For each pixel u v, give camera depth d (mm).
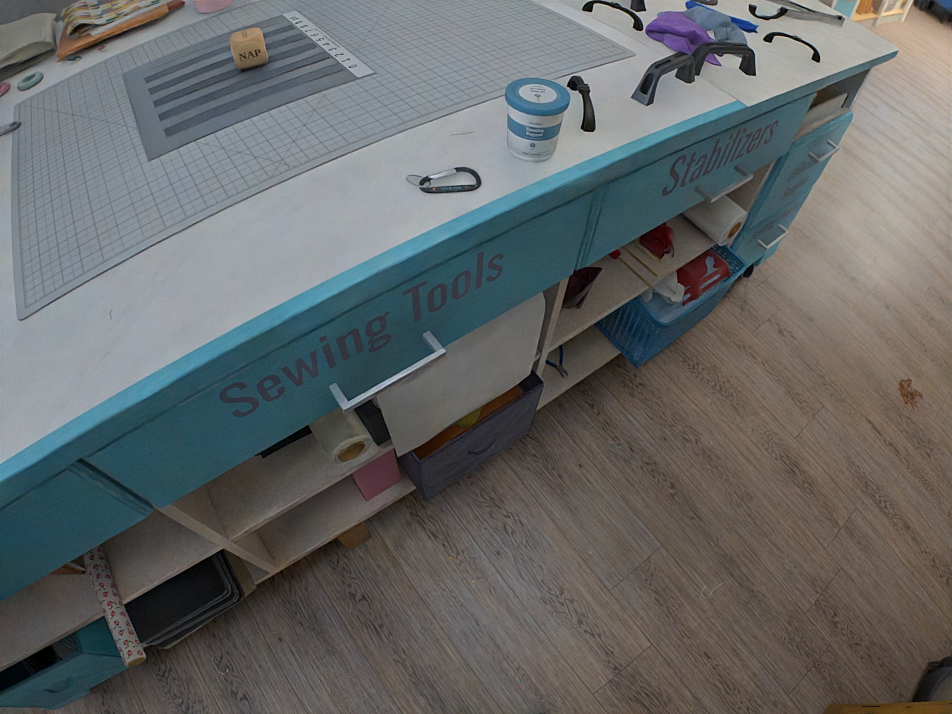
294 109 626
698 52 688
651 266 1105
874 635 1011
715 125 652
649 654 1042
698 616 1084
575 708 982
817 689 957
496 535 1206
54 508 437
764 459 1301
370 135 589
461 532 1210
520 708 986
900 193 2012
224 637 1052
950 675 822
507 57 705
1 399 394
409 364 665
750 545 1173
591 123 595
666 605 1103
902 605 1044
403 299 556
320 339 519
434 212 518
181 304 454
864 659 981
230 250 491
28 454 366
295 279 470
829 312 1588
